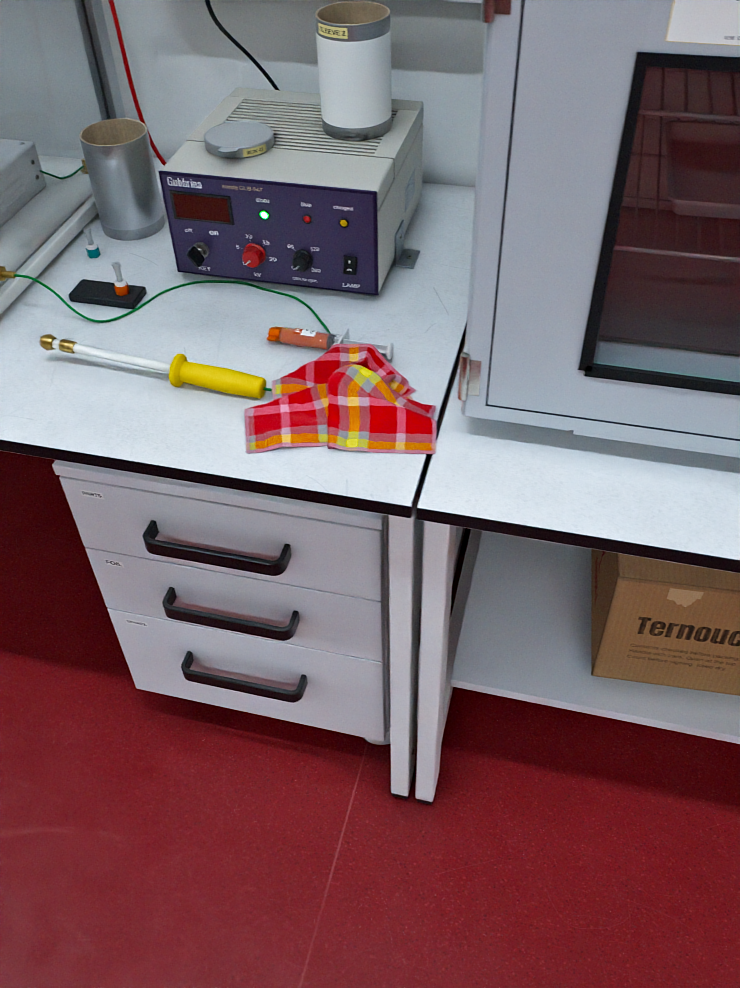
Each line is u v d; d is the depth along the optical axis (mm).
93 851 1463
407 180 1307
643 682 1387
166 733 1614
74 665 1723
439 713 1315
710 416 934
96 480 1186
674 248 1186
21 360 1170
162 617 1381
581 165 787
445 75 1382
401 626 1168
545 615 1487
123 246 1375
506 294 894
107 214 1363
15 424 1077
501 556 1581
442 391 1104
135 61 1490
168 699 1665
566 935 1354
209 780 1547
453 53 1357
